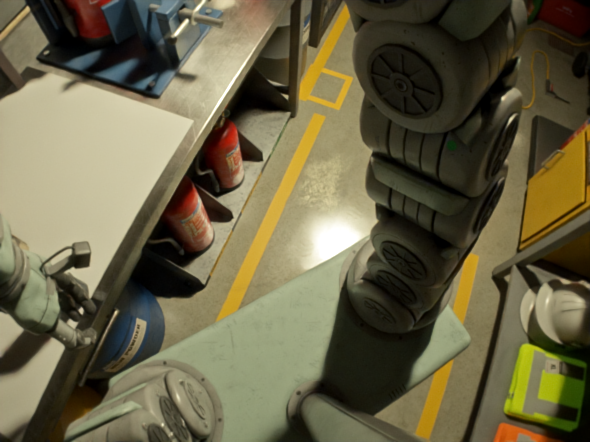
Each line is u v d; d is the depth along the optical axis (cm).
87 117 78.6
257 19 91.4
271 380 57.4
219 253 150.3
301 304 62.3
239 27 90.1
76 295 45.1
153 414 36.4
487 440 109.5
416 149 28.6
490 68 21.4
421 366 58.3
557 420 107.2
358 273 57.2
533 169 168.9
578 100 194.5
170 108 79.8
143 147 75.5
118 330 98.9
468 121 23.1
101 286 64.2
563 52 210.9
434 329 60.7
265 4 93.9
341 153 175.1
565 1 201.8
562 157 135.3
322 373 57.9
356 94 189.3
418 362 58.6
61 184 72.0
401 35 20.7
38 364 58.0
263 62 173.4
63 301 44.7
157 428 34.4
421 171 30.6
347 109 185.3
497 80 25.0
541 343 122.0
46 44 88.9
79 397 113.2
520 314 126.3
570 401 109.5
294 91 165.0
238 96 176.2
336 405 33.2
